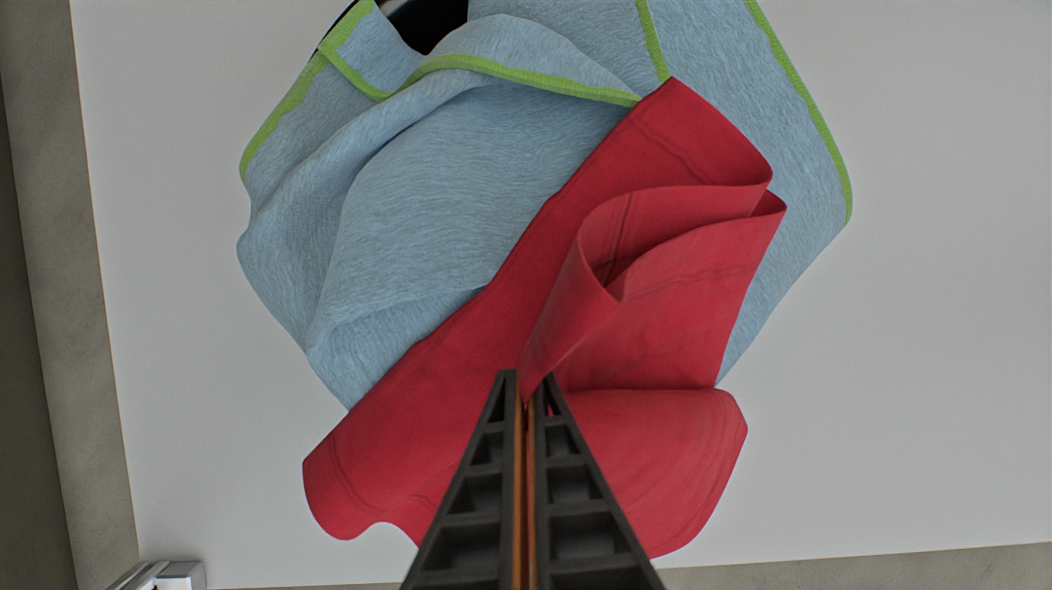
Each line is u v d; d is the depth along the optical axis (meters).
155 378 0.373
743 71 0.263
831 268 0.354
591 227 0.179
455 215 0.237
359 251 0.234
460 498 0.130
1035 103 0.342
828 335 0.357
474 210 0.241
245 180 0.279
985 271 0.351
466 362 0.236
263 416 0.373
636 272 0.193
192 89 0.357
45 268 1.103
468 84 0.257
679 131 0.236
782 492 0.366
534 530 0.119
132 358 0.372
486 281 0.232
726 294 0.241
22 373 1.074
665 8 0.264
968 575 1.095
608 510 0.119
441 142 0.255
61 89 1.074
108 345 1.111
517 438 0.139
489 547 0.126
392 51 0.288
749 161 0.239
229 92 0.357
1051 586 1.092
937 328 0.355
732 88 0.264
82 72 0.358
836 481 0.364
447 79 0.254
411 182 0.244
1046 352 0.354
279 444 0.374
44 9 1.063
